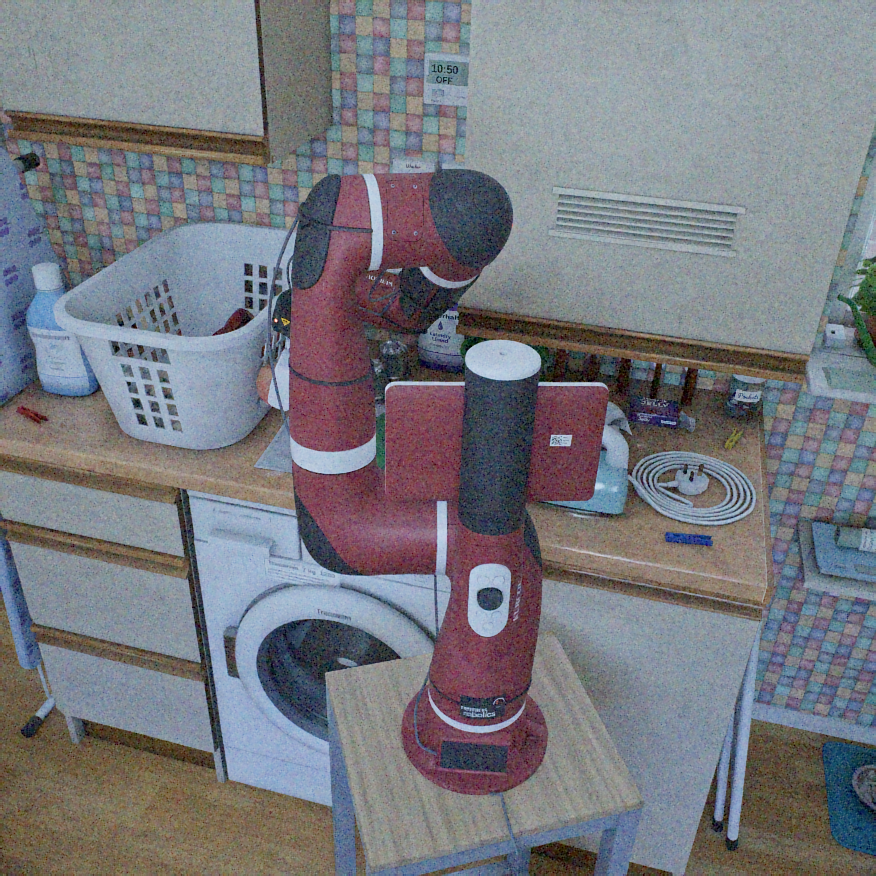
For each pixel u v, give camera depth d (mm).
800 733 2260
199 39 1458
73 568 1813
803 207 1287
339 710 1334
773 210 1300
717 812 1974
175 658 1872
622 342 1476
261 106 1488
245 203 1942
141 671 1928
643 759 1658
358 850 1961
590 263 1412
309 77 1649
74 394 1776
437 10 1640
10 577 1896
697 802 1678
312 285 981
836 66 1187
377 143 1796
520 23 1262
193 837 1976
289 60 1556
